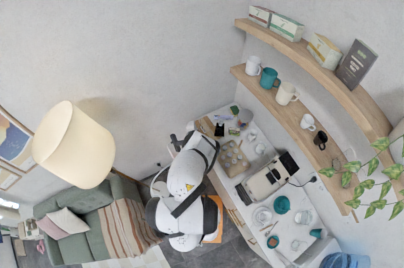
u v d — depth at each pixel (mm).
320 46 313
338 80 302
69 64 425
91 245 976
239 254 1275
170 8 477
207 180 1785
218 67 910
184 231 321
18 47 193
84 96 588
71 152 381
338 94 295
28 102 377
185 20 556
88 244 993
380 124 212
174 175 370
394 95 169
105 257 928
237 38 770
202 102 1135
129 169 1403
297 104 632
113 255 944
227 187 908
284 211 773
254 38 719
